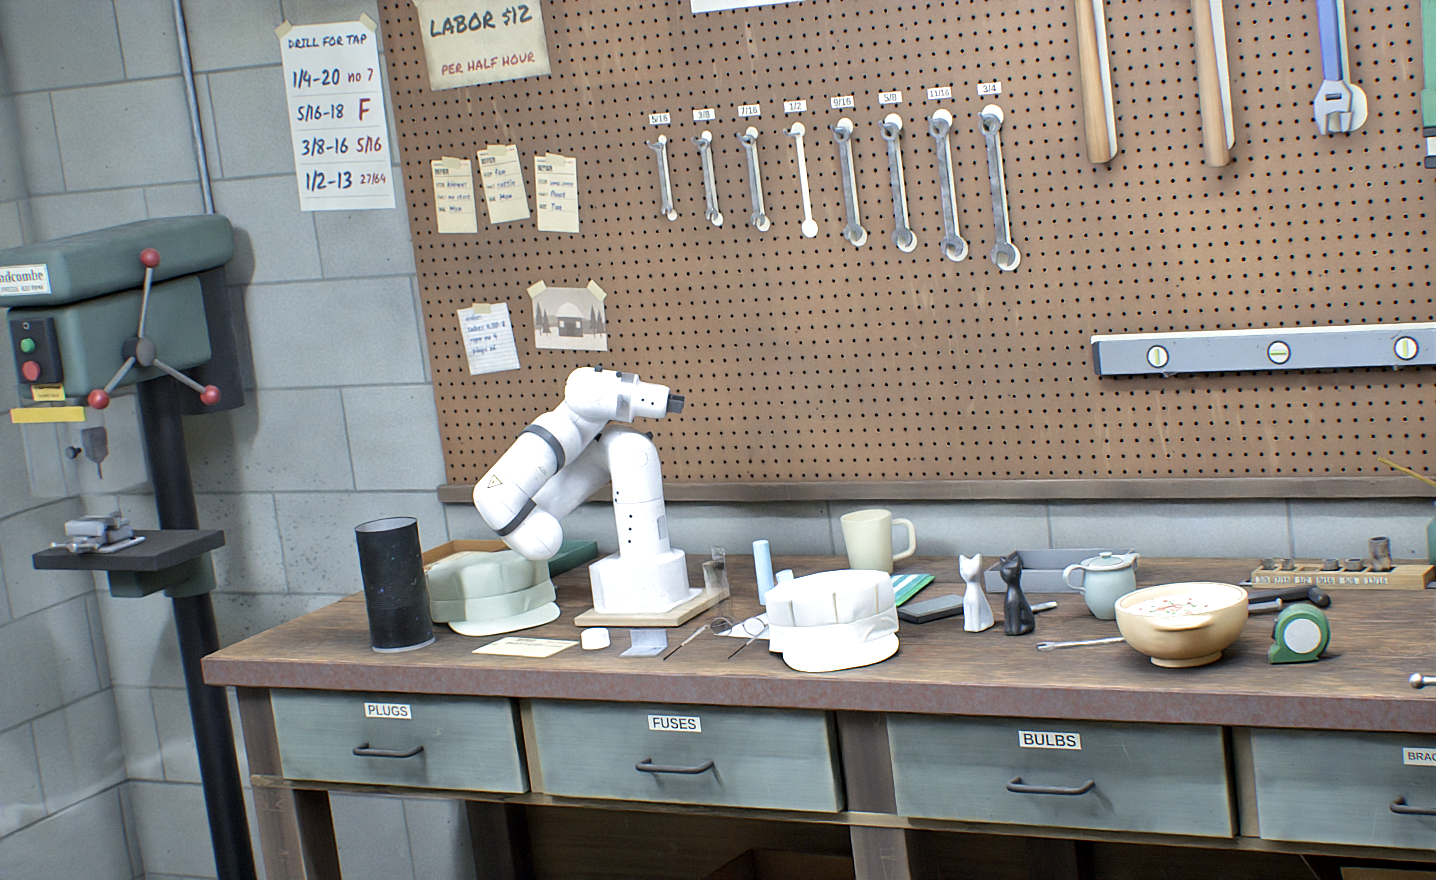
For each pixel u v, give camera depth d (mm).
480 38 4811
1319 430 4186
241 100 5137
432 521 5125
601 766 4180
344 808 5396
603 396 4320
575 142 4759
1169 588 3843
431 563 5003
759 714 4011
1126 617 3726
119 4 5237
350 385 5154
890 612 4044
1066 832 3815
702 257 4679
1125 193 4262
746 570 4655
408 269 5025
